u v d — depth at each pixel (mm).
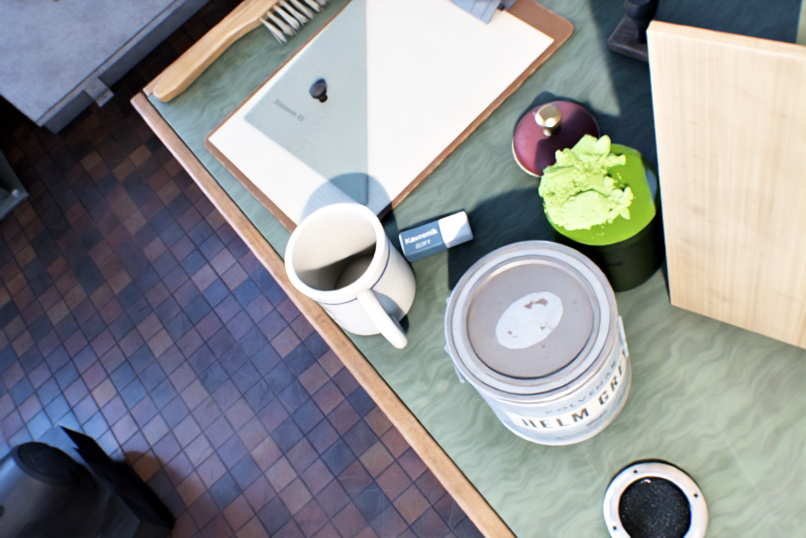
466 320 533
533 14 766
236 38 887
